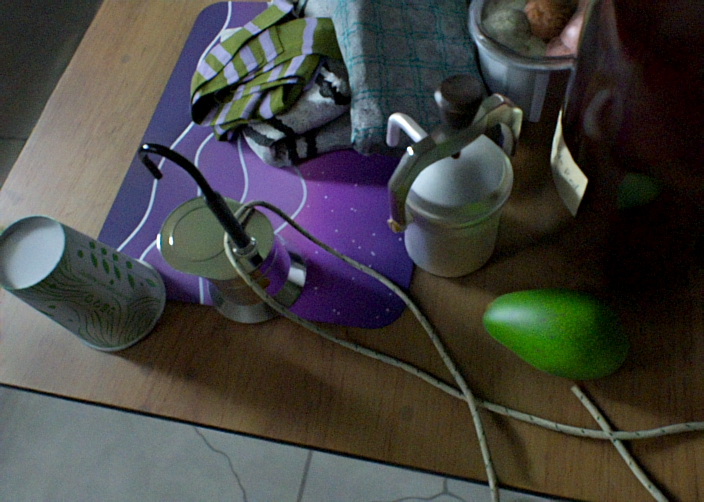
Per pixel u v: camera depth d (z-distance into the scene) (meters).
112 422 1.209
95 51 0.614
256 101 0.476
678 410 0.369
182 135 0.538
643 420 0.370
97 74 0.597
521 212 0.449
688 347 0.385
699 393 0.372
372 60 0.449
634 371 0.384
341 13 0.469
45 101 1.678
